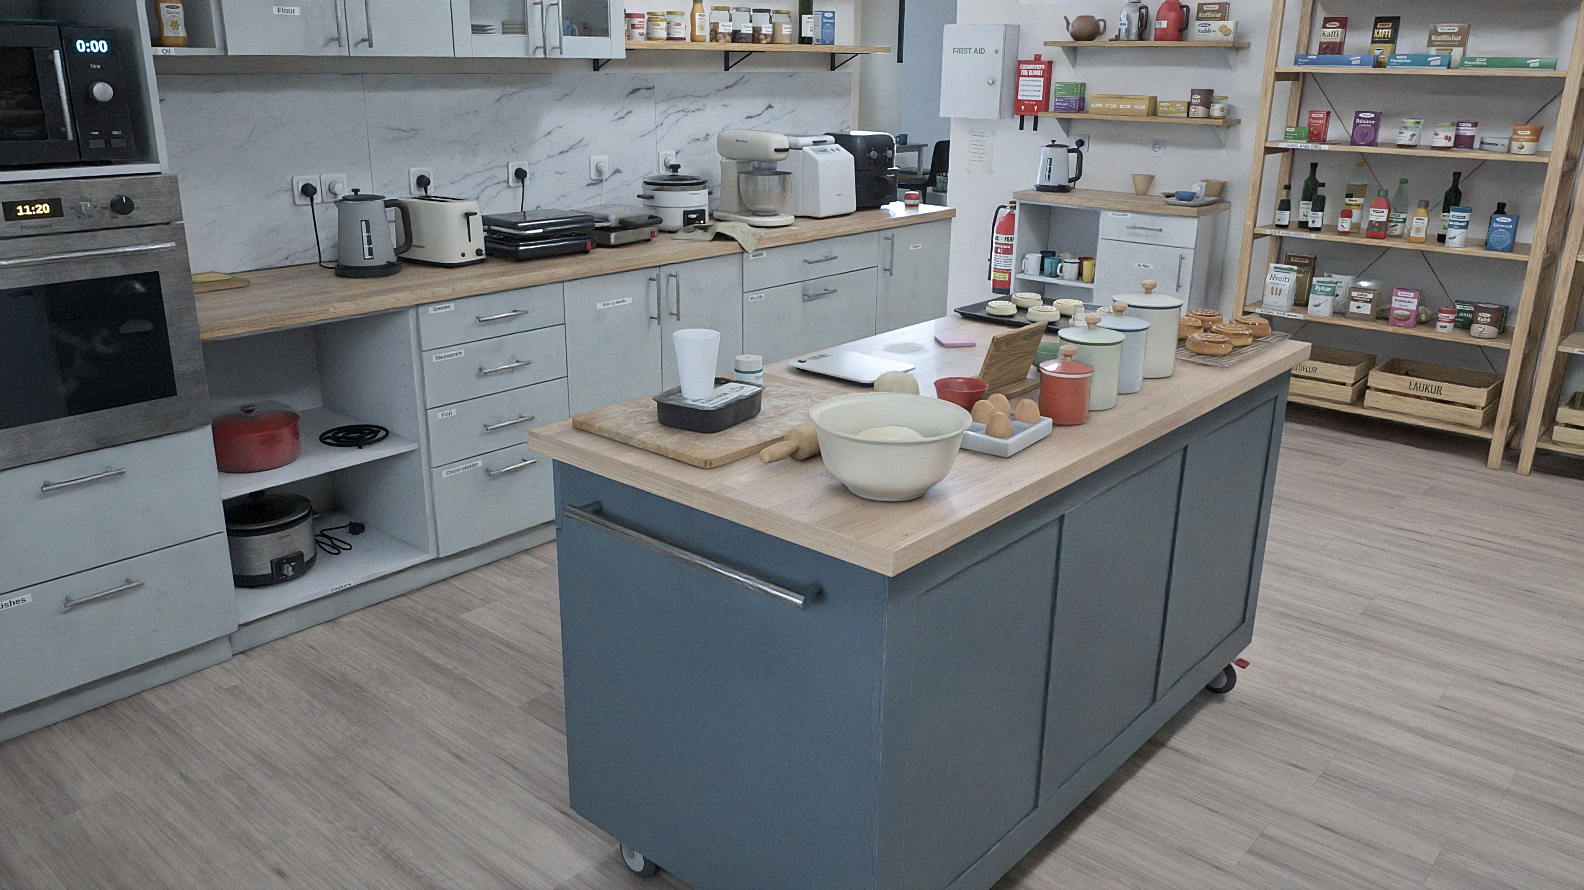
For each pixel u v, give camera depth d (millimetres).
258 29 3001
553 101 4117
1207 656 2729
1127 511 2204
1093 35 5596
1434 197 4931
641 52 4379
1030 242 5974
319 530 3613
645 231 4034
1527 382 4820
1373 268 5148
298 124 3456
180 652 2973
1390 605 3478
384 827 2425
